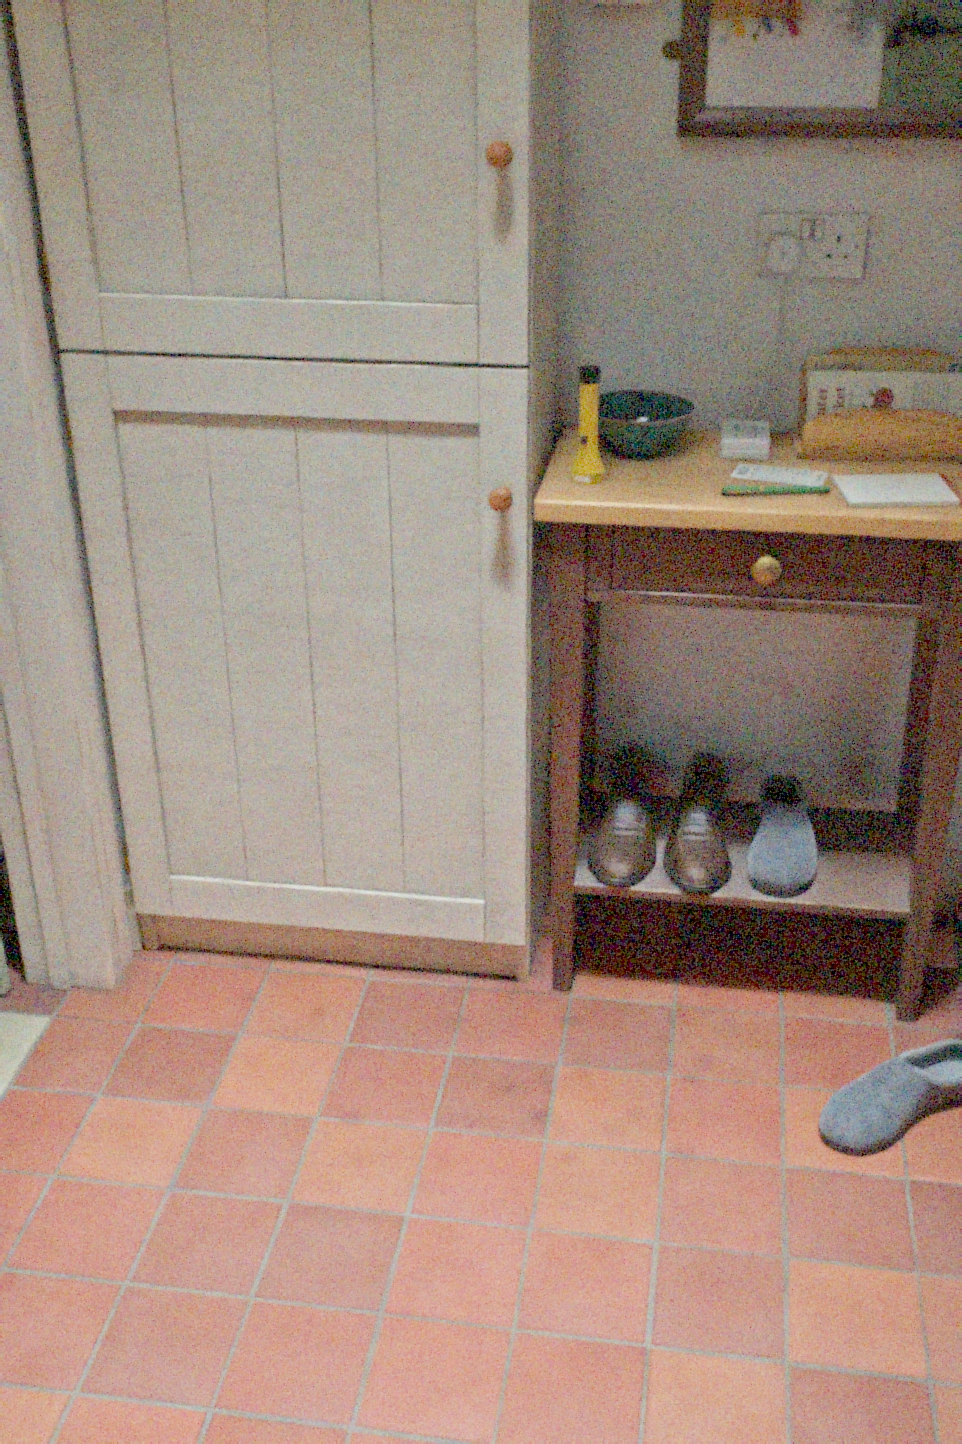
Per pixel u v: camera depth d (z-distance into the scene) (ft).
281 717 7.422
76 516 7.188
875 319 7.157
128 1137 7.007
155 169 6.333
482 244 6.242
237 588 7.144
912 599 6.672
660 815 8.141
